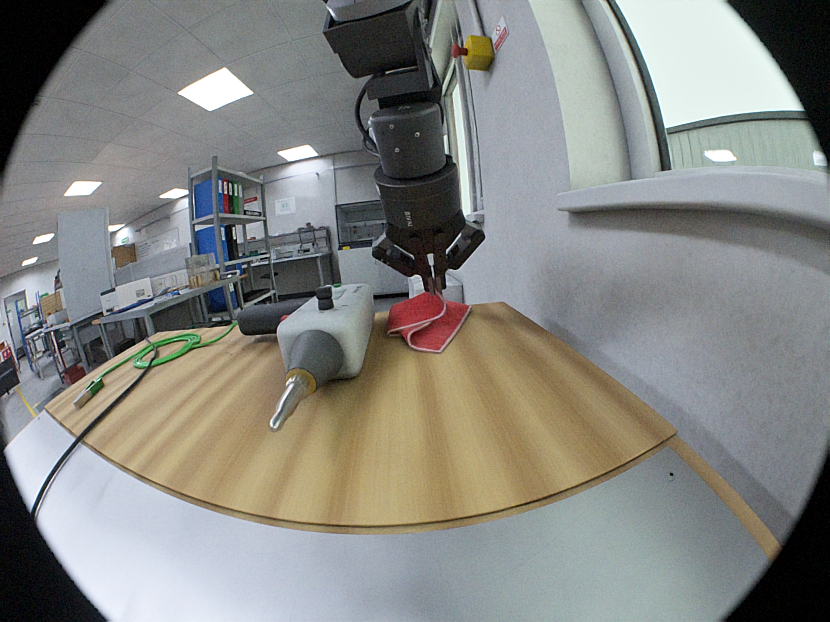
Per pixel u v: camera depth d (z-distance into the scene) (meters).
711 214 0.105
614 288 0.249
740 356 0.087
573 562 0.060
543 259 0.411
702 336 0.129
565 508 0.088
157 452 0.110
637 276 0.209
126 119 0.888
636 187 0.163
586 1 0.170
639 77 0.199
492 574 0.065
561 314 0.372
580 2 0.183
